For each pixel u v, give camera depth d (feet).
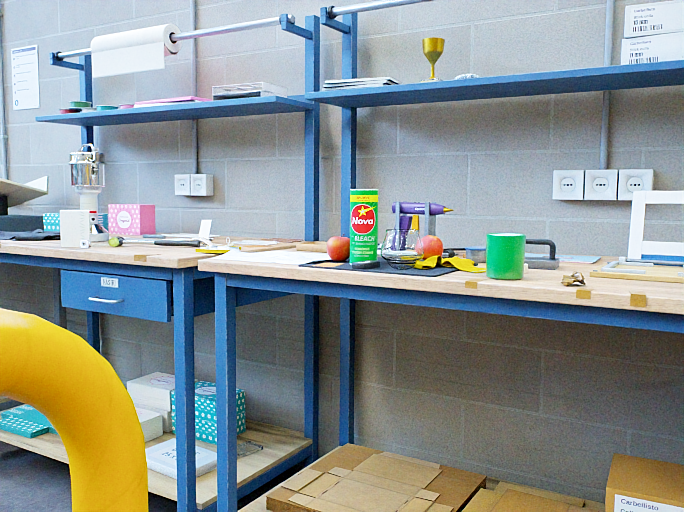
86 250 6.229
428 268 4.785
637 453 6.077
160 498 7.456
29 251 6.635
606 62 5.885
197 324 8.861
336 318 7.689
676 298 3.608
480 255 5.318
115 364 9.802
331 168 7.561
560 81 5.417
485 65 6.531
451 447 7.052
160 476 6.686
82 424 1.604
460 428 6.981
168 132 8.859
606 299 3.794
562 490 6.467
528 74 5.393
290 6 7.678
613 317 3.905
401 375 7.300
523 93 6.082
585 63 6.044
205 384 8.113
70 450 1.659
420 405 7.206
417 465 6.647
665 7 5.025
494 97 6.349
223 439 5.627
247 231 8.282
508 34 6.389
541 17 6.215
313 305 7.576
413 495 5.991
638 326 3.837
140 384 8.096
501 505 5.581
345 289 4.867
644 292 3.771
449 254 5.564
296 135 7.778
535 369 6.511
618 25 5.875
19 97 10.484
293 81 7.740
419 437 7.244
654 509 4.625
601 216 6.077
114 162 9.463
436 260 4.852
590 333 6.210
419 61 6.893
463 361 6.902
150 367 9.410
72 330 10.271
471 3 6.555
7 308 11.138
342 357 7.416
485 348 6.765
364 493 6.018
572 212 6.209
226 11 8.179
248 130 8.147
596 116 6.031
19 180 10.678
